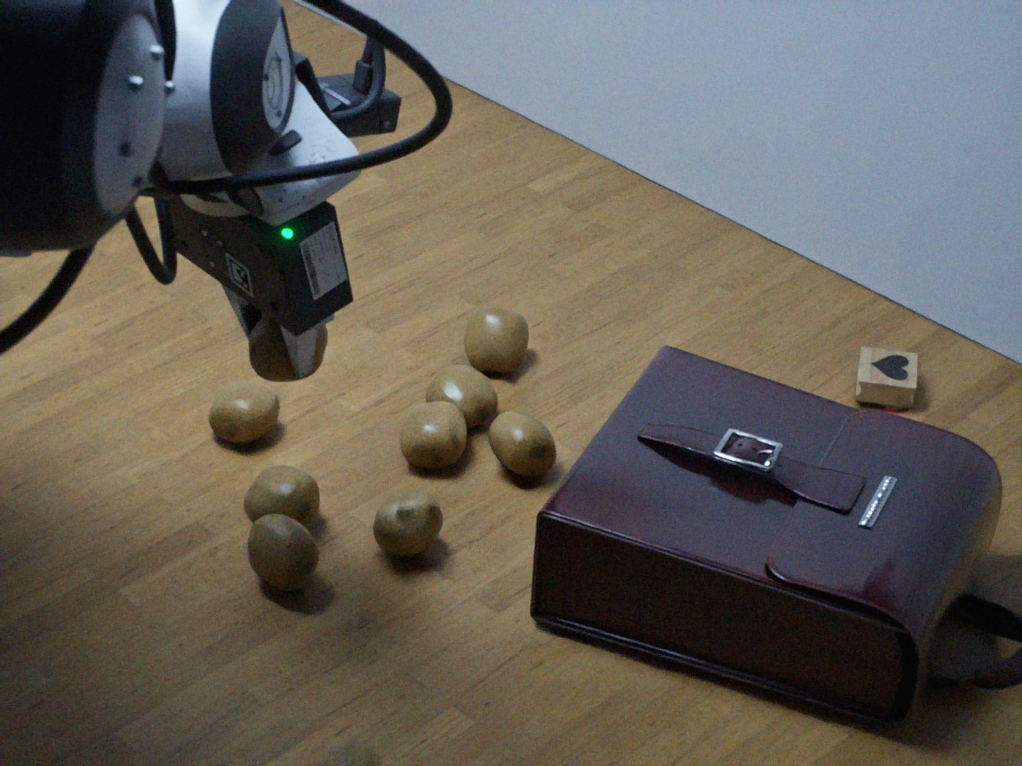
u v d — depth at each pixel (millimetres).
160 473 1577
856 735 1391
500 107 2037
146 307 1747
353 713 1388
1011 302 1714
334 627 1452
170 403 1645
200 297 1762
